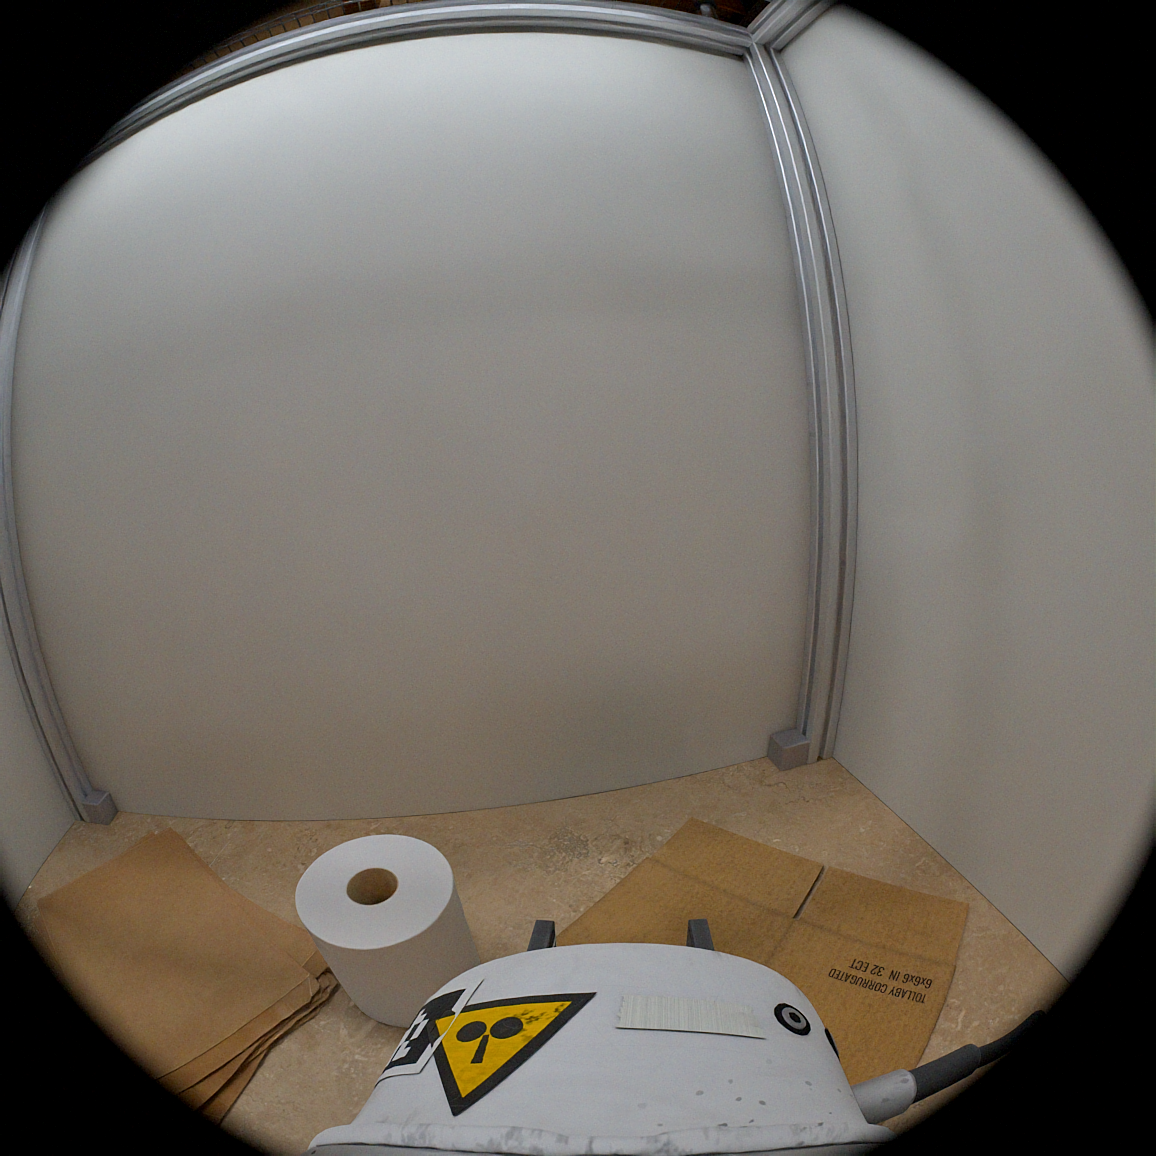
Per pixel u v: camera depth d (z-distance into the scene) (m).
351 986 0.268
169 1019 0.208
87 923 0.267
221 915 0.348
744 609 0.554
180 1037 0.194
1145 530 0.169
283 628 0.476
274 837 0.495
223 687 0.478
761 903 0.377
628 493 0.502
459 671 0.517
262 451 0.432
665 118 0.404
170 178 0.321
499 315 0.441
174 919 0.325
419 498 0.470
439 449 0.463
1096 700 0.218
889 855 0.402
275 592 0.466
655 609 0.536
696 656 0.558
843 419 0.486
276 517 0.450
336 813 0.534
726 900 0.388
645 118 0.402
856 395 0.474
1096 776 0.207
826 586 0.525
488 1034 0.051
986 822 0.323
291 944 0.336
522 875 0.455
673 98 0.397
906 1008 0.225
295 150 0.352
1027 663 0.293
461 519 0.482
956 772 0.371
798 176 0.405
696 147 0.419
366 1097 0.207
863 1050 0.204
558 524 0.498
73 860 0.361
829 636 0.538
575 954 0.070
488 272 0.428
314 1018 0.272
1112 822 0.177
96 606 0.427
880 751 0.490
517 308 0.442
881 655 0.489
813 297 0.452
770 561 0.546
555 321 0.451
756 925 0.354
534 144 0.397
